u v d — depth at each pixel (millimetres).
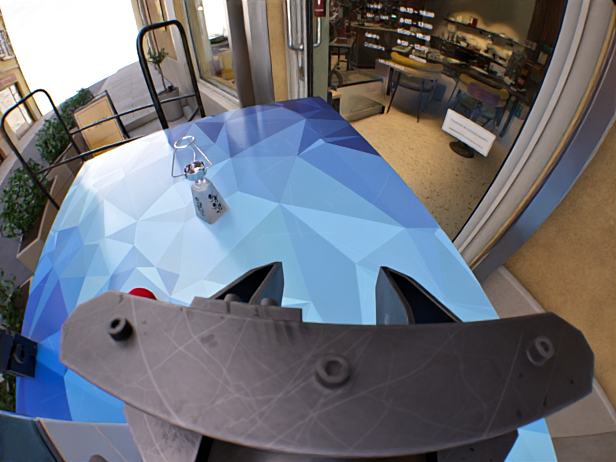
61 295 359
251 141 658
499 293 512
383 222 459
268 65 951
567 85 222
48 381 240
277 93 1069
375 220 463
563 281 341
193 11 1768
